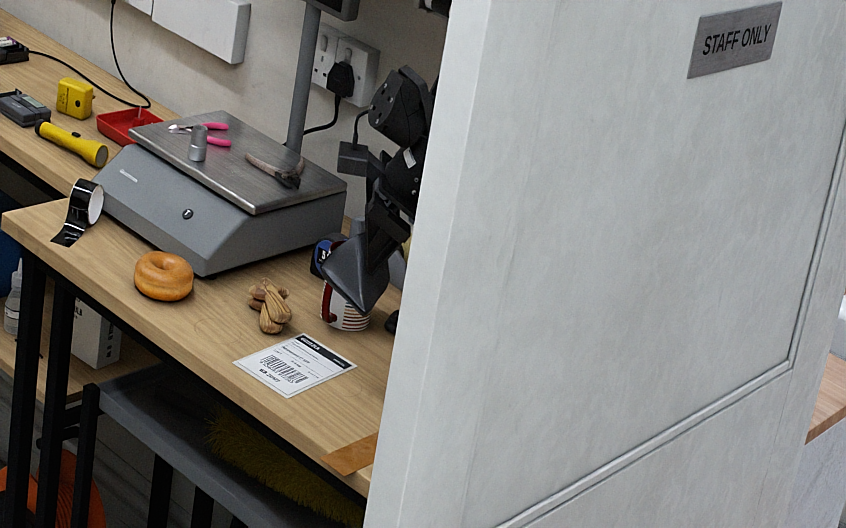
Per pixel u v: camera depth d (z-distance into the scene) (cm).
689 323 194.6
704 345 200.4
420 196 146.3
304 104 280.2
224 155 271.2
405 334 149.9
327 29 286.2
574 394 176.4
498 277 153.8
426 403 150.9
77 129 297.5
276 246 264.6
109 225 265.0
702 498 214.5
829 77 205.0
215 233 255.0
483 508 168.4
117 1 325.4
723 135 185.3
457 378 153.9
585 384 177.8
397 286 267.8
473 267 149.7
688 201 183.5
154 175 265.9
